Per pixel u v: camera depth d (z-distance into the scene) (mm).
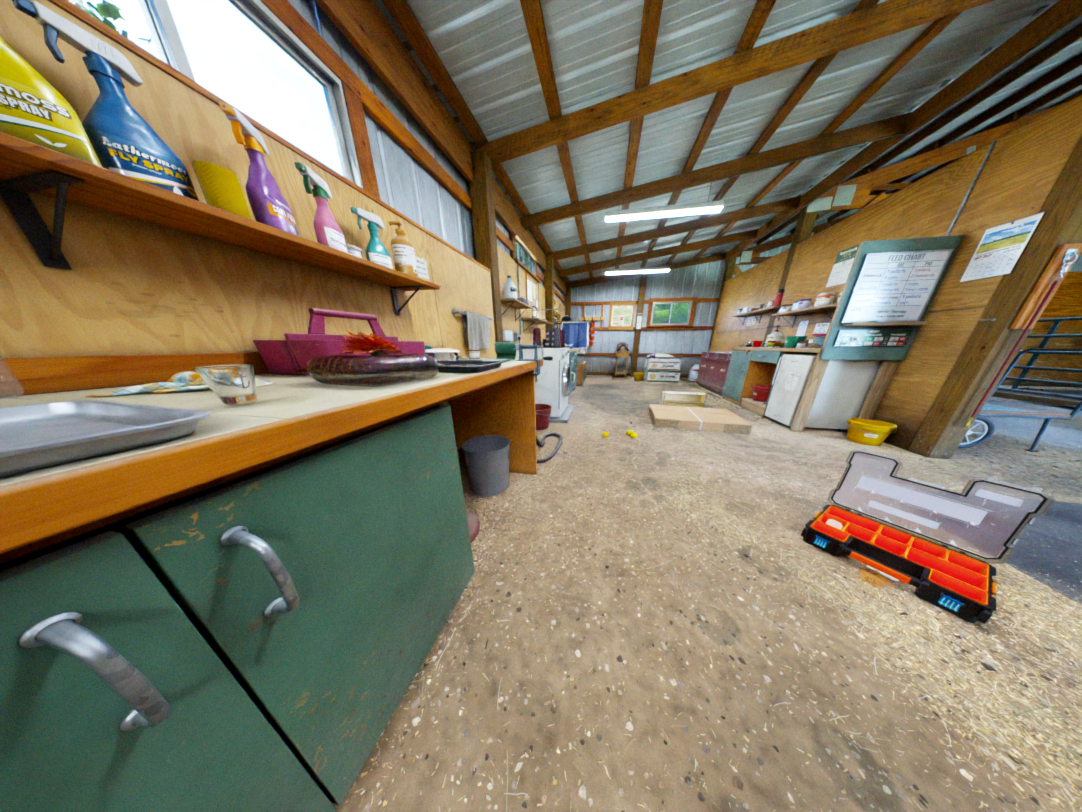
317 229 722
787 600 853
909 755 532
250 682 289
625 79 1619
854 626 775
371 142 1177
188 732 245
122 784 211
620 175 2546
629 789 491
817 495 1446
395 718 583
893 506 1347
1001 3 1469
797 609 824
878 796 484
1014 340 1601
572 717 586
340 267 834
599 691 630
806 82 1761
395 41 1215
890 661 689
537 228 3328
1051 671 670
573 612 815
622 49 1448
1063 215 1410
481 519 1245
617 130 1997
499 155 1916
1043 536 1137
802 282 3294
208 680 256
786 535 1144
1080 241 1411
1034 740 553
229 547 264
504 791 488
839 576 942
